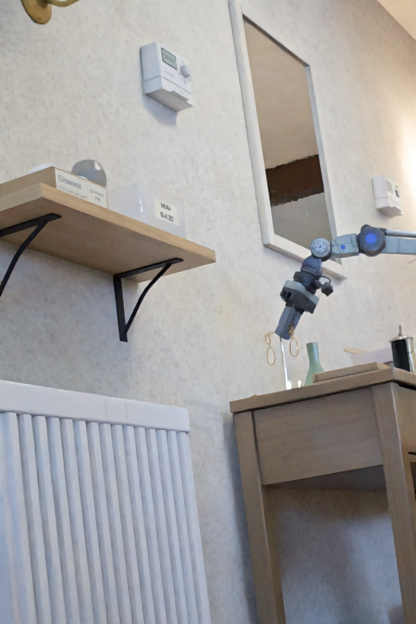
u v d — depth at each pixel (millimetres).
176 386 2137
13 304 1756
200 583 1919
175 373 2144
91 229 1763
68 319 1877
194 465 2132
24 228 1709
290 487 2360
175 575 1861
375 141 3532
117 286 2026
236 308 2427
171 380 2126
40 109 1935
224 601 2120
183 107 2359
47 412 1650
